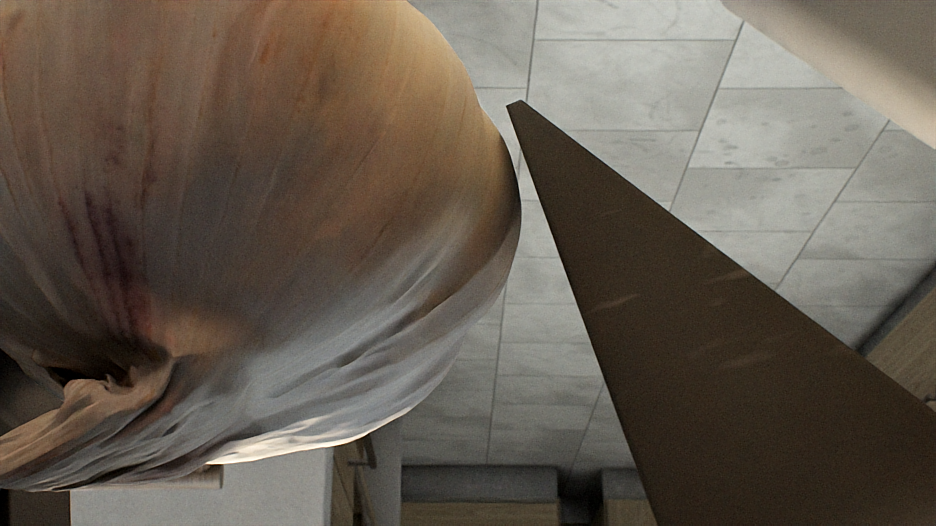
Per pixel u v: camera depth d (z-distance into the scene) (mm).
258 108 97
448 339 114
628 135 2340
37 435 100
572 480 4983
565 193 109
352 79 101
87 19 99
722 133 2334
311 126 99
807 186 2539
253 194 98
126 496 1439
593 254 103
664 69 2126
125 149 98
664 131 2326
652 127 2312
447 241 108
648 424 88
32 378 120
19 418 128
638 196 106
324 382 108
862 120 2291
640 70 2128
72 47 99
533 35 2029
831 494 79
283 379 105
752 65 2116
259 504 1437
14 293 103
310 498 1439
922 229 2733
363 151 101
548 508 4642
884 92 610
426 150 104
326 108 99
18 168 99
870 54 615
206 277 99
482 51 2073
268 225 99
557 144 115
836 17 635
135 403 99
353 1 102
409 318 110
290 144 98
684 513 82
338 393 110
